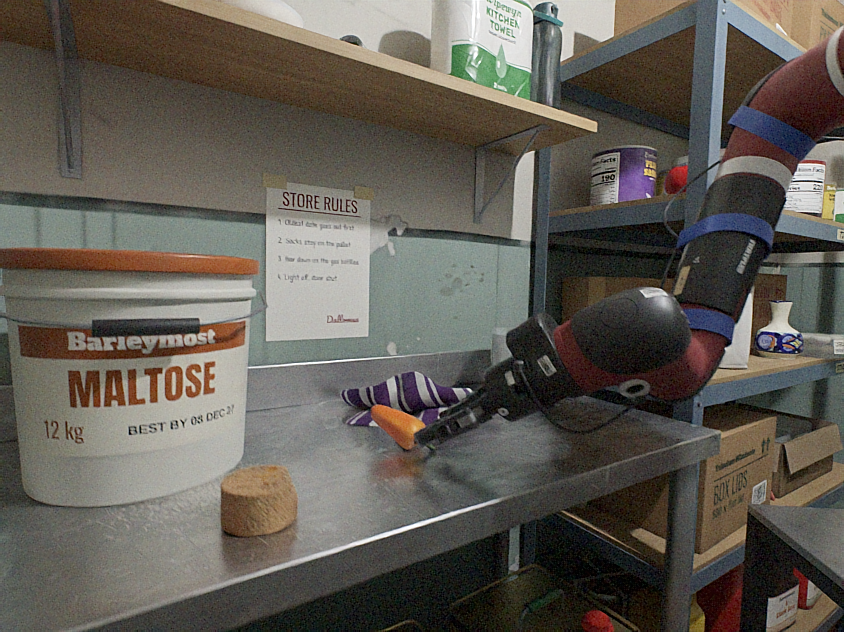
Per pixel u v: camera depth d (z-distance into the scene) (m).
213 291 0.520
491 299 1.179
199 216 0.808
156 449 0.497
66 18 0.589
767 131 0.614
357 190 0.961
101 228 0.735
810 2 1.175
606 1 1.337
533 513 0.555
